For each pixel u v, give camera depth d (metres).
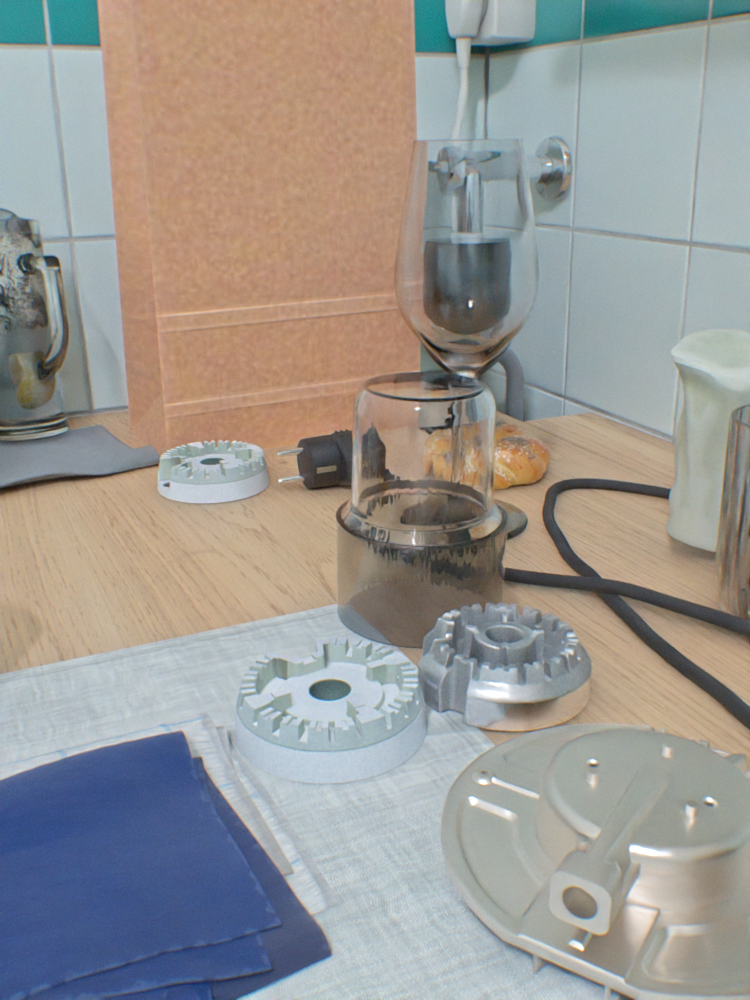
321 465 0.666
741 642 0.468
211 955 0.279
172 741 0.362
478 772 0.347
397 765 0.376
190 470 0.659
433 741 0.392
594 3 0.790
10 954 0.270
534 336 0.942
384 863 0.327
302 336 0.763
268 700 0.381
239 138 0.698
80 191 0.829
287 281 0.745
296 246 0.740
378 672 0.405
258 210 0.719
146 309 0.774
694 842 0.285
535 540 0.591
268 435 0.773
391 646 0.466
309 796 0.361
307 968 0.285
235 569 0.557
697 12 0.691
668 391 0.780
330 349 0.776
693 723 0.404
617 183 0.798
